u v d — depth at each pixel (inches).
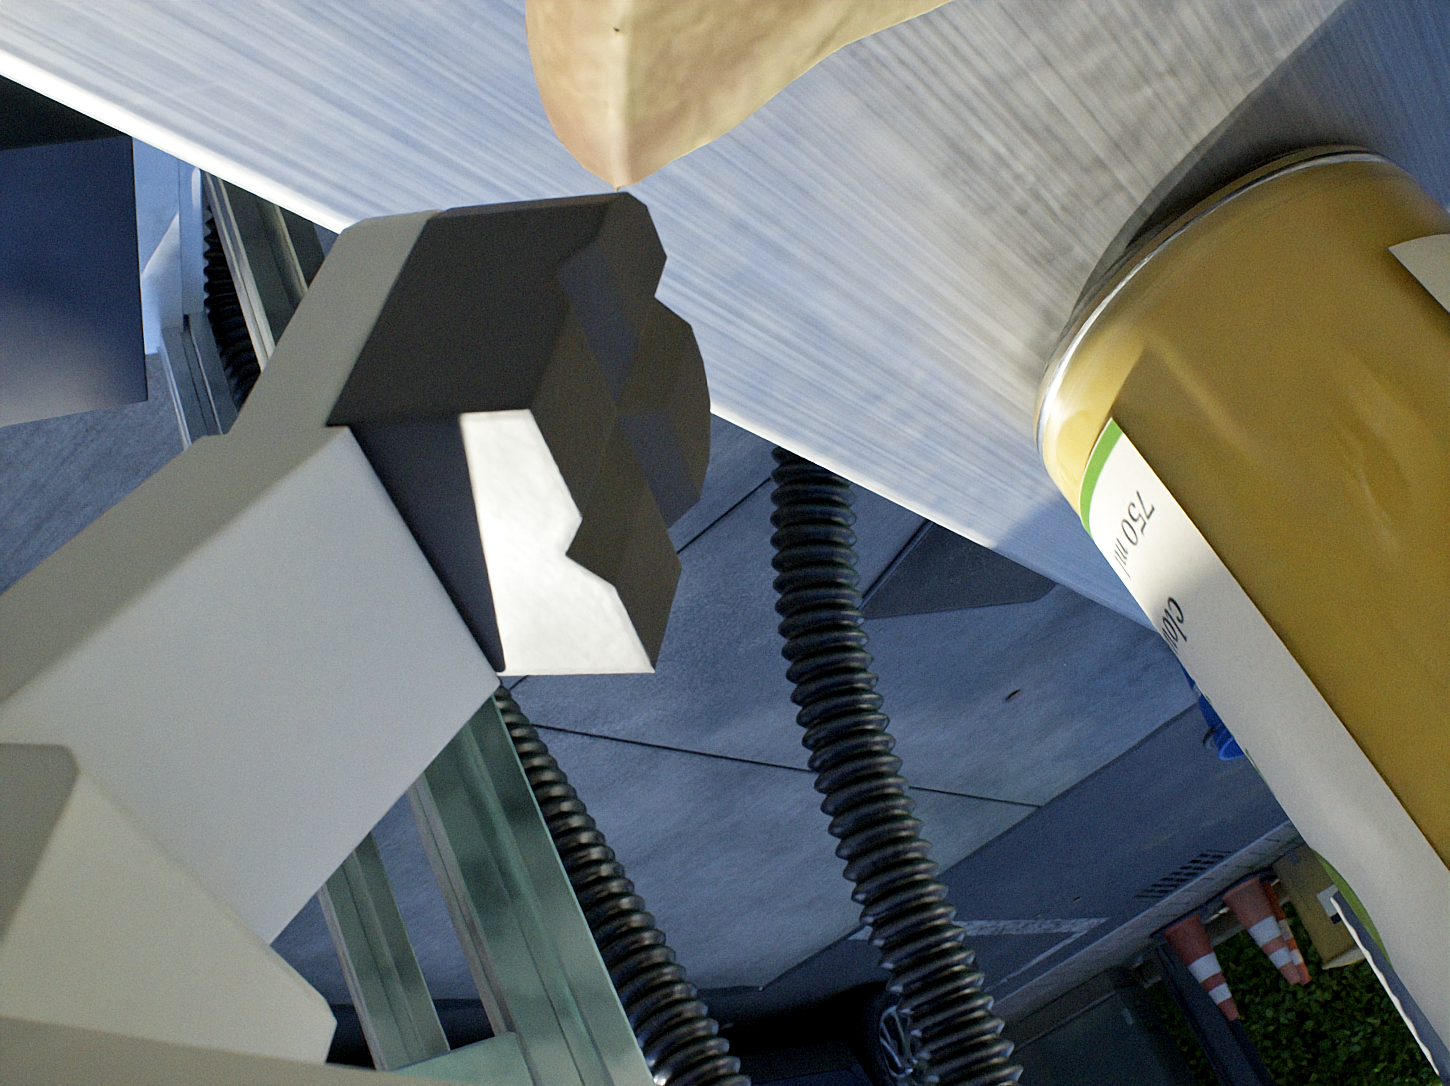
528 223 2.70
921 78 6.76
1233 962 295.18
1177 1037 297.24
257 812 2.56
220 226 30.22
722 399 8.20
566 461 2.47
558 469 2.44
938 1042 28.45
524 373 2.41
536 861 22.32
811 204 7.18
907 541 90.92
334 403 2.48
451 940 114.59
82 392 39.73
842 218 7.36
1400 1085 268.99
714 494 77.41
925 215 7.61
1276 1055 284.17
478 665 2.86
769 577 87.28
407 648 2.70
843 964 174.57
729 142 6.60
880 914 29.82
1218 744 126.02
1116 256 8.66
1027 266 8.37
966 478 10.13
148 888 2.10
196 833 2.47
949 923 29.83
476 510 2.55
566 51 4.03
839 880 144.45
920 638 103.86
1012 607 106.35
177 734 2.37
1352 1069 273.79
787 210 7.14
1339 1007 278.72
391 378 2.48
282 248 29.04
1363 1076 271.06
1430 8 7.88
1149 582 8.53
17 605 2.28
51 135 33.09
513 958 21.31
